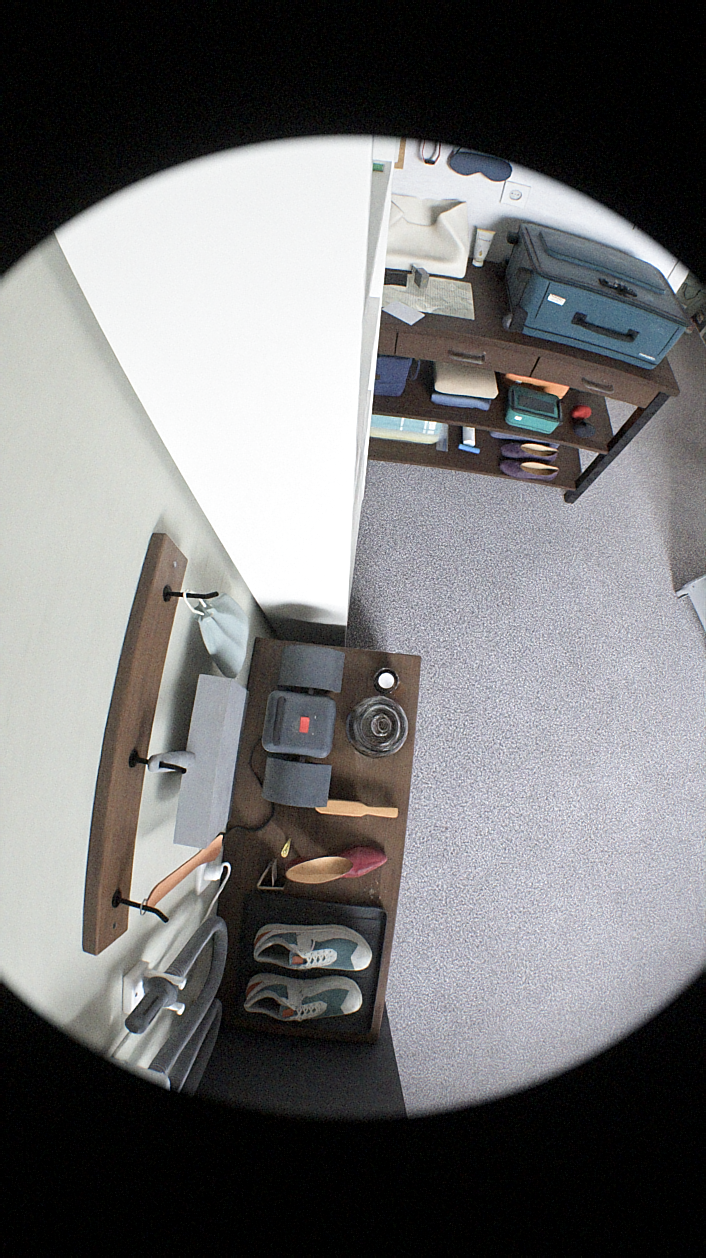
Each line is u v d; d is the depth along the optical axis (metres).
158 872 0.564
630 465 1.785
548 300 0.870
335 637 1.276
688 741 1.443
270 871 0.926
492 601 1.581
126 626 0.442
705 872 1.295
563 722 1.463
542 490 1.722
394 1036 1.152
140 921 0.497
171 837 0.615
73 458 0.309
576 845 1.343
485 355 1.070
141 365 0.324
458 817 1.372
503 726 1.457
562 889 1.301
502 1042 1.135
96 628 0.383
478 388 1.287
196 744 0.553
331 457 0.442
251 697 1.035
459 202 0.923
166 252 0.218
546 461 1.624
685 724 1.461
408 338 1.055
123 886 0.417
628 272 0.816
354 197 0.182
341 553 0.684
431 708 1.470
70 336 0.263
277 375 0.334
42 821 0.307
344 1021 0.819
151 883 0.538
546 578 1.612
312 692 0.940
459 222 0.940
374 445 1.630
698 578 1.433
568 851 1.338
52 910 0.307
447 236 0.977
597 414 1.401
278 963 0.789
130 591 0.442
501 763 1.422
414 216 1.006
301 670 0.880
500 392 1.406
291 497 0.532
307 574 0.793
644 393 1.056
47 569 0.301
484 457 1.629
